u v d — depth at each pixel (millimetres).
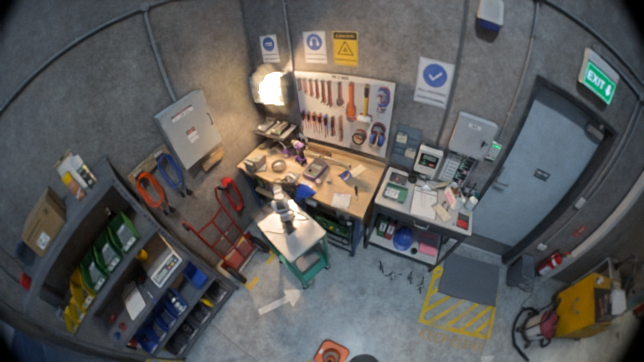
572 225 886
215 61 1418
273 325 1692
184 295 1426
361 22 1099
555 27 363
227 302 1860
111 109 811
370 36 1145
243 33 1524
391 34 1066
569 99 541
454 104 1154
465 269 1844
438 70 1065
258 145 2304
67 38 314
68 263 591
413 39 1016
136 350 1081
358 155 1957
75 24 315
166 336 1116
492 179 1301
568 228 934
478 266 1824
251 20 1430
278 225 1582
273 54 1608
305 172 1822
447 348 1285
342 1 1039
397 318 1636
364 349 1460
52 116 418
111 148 889
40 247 289
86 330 591
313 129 1974
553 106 711
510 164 1206
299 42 1420
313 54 1445
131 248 857
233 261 2218
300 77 1623
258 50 1646
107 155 871
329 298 1876
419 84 1204
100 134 786
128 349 985
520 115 884
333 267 2120
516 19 531
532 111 859
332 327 1656
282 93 1691
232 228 2304
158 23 842
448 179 1562
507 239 1636
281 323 1708
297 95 1807
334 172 1875
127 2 555
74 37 358
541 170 1020
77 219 506
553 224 1060
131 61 810
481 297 1556
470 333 1320
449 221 1368
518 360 833
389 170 1809
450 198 1464
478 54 840
